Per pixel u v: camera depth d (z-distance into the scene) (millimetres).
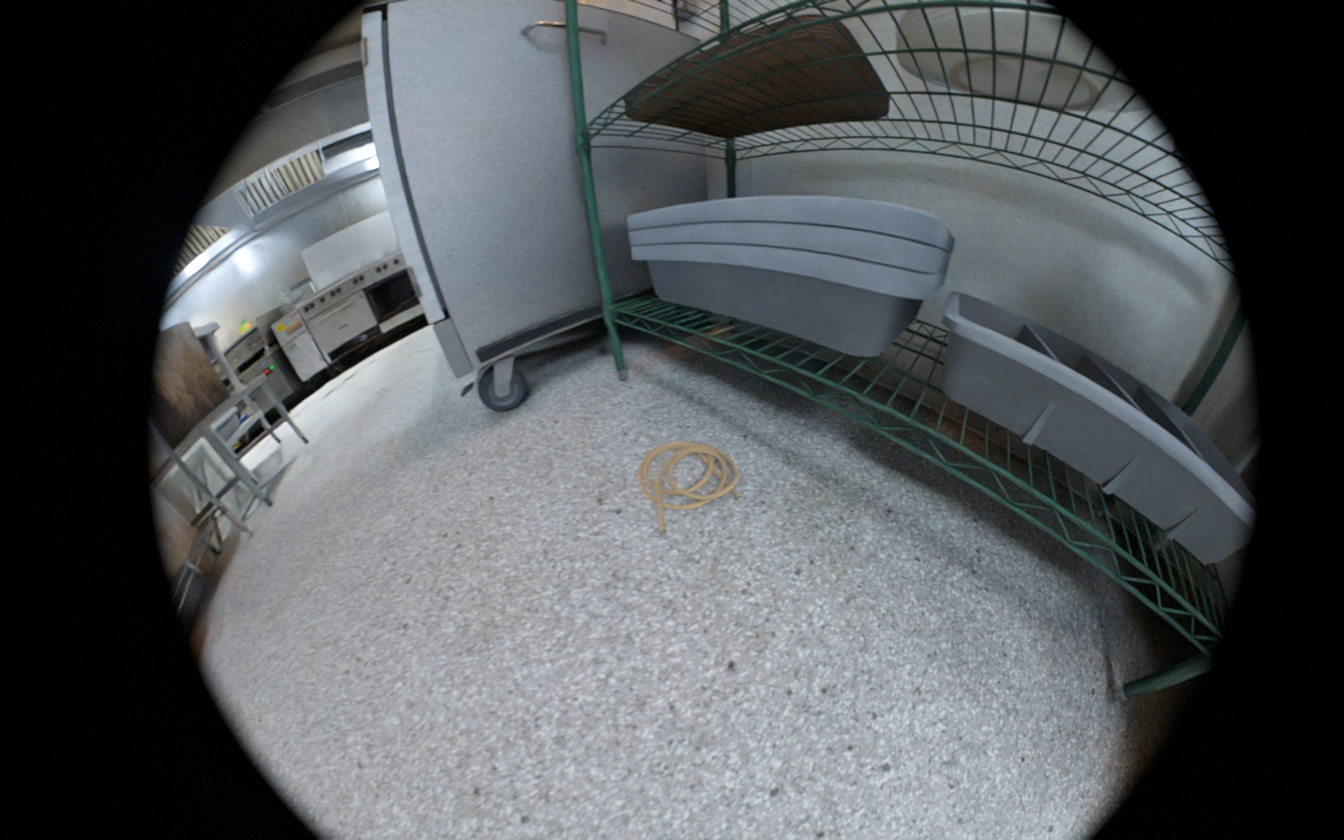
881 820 98
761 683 231
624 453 505
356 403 869
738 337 890
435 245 317
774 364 738
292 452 588
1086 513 285
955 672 193
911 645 233
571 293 570
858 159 394
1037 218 219
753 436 524
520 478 464
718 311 457
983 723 138
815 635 264
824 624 272
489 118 243
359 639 195
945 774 113
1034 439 183
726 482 435
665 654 259
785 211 248
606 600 307
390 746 109
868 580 305
